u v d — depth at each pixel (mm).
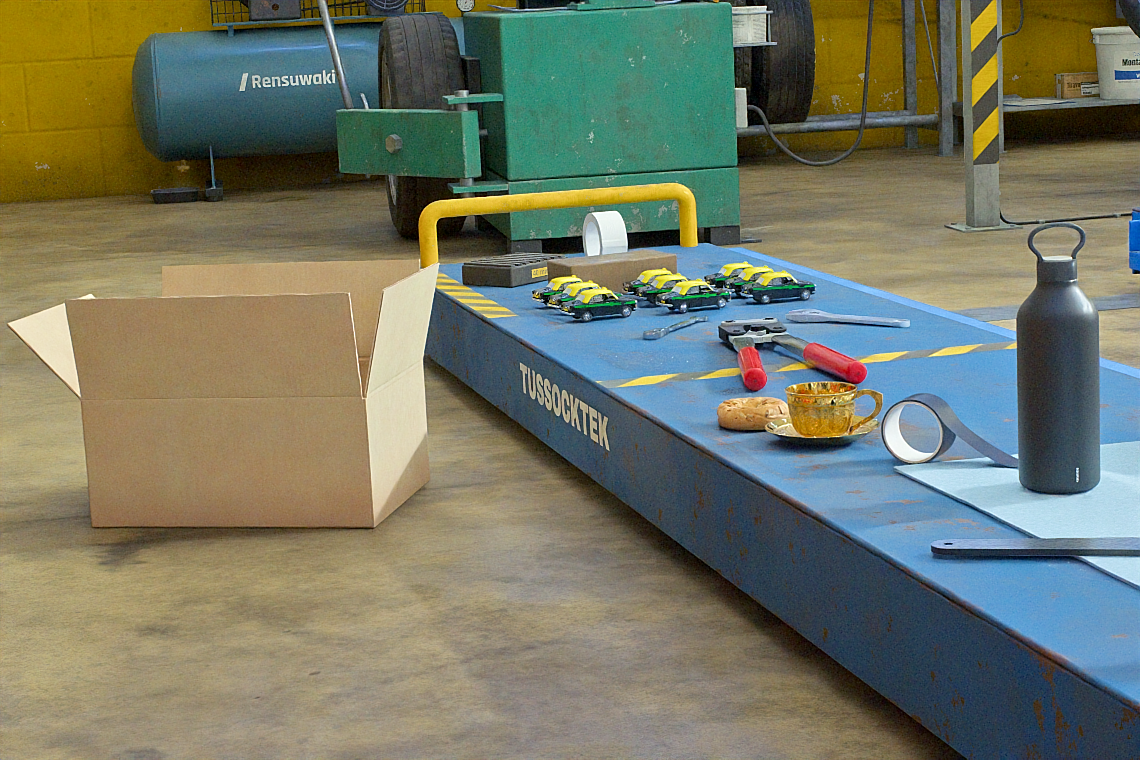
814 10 8502
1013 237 5649
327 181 8327
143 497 3005
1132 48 8143
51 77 8112
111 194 8214
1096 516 2113
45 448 3592
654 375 2999
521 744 2082
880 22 8549
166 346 2944
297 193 7935
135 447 2994
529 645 2391
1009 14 8621
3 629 2558
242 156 7911
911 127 8491
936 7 8037
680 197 4367
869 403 2732
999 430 2538
